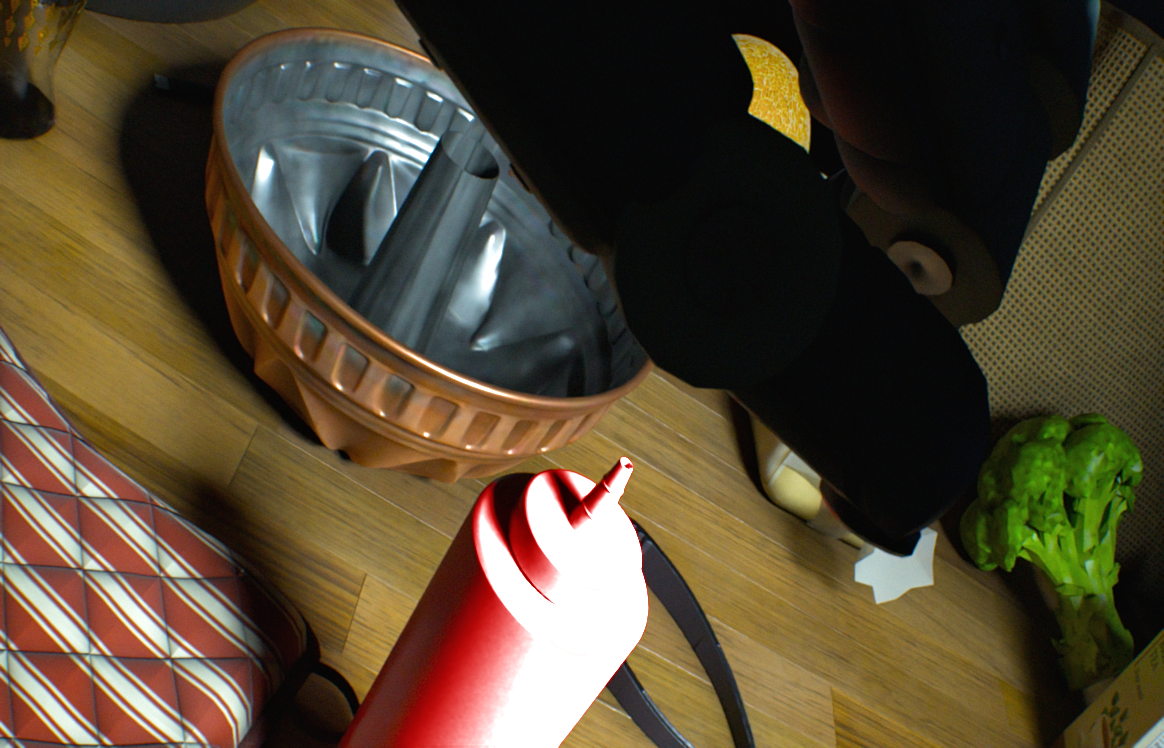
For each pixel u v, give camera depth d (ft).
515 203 2.020
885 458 0.222
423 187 1.610
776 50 2.755
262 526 1.452
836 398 0.217
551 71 0.190
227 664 1.176
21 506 1.129
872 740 1.896
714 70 0.198
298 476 1.552
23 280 1.470
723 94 0.198
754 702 1.789
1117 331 2.573
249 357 1.653
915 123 0.219
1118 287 2.520
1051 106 0.277
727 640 1.859
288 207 1.838
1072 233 2.509
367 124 1.923
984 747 2.080
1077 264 2.529
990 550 2.446
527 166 0.200
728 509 2.132
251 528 1.438
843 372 0.215
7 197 1.554
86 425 1.379
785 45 7.814
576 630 0.882
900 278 0.224
